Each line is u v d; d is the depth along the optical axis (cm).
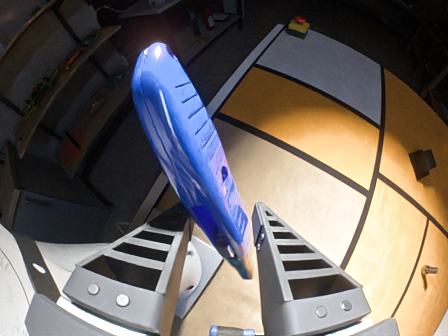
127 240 6.3
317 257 6.4
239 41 165.6
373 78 44.4
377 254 30.1
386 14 142.0
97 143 133.9
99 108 98.3
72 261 9.8
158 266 5.4
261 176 39.1
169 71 5.7
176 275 6.2
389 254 29.3
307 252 7.1
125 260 5.3
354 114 41.0
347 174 36.8
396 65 142.3
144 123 5.9
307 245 7.1
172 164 6.5
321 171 37.8
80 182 113.7
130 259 5.4
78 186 103.5
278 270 5.8
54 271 6.8
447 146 32.7
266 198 37.6
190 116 6.4
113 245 5.8
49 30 45.3
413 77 133.4
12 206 37.1
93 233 101.2
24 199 45.6
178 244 6.6
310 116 42.1
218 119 44.4
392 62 144.1
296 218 35.6
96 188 132.6
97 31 69.2
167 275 5.1
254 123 43.0
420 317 17.9
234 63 154.5
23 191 44.5
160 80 5.3
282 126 42.0
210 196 7.2
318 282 5.7
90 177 136.6
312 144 39.9
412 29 119.7
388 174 35.1
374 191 34.6
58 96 79.7
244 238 9.5
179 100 5.9
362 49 152.4
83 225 90.6
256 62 49.4
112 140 144.5
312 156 39.1
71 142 93.9
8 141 52.5
